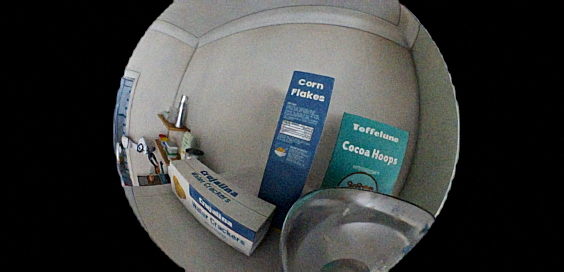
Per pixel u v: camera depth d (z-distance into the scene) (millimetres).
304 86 180
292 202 175
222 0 394
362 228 154
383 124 238
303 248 117
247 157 612
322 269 88
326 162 486
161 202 105
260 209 147
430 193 131
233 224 108
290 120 183
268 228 164
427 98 255
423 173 226
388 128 231
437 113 181
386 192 212
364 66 450
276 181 183
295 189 175
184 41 808
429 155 216
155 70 629
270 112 586
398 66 380
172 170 151
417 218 70
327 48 513
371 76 438
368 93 443
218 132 698
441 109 147
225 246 106
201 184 148
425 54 168
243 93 653
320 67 521
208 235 111
